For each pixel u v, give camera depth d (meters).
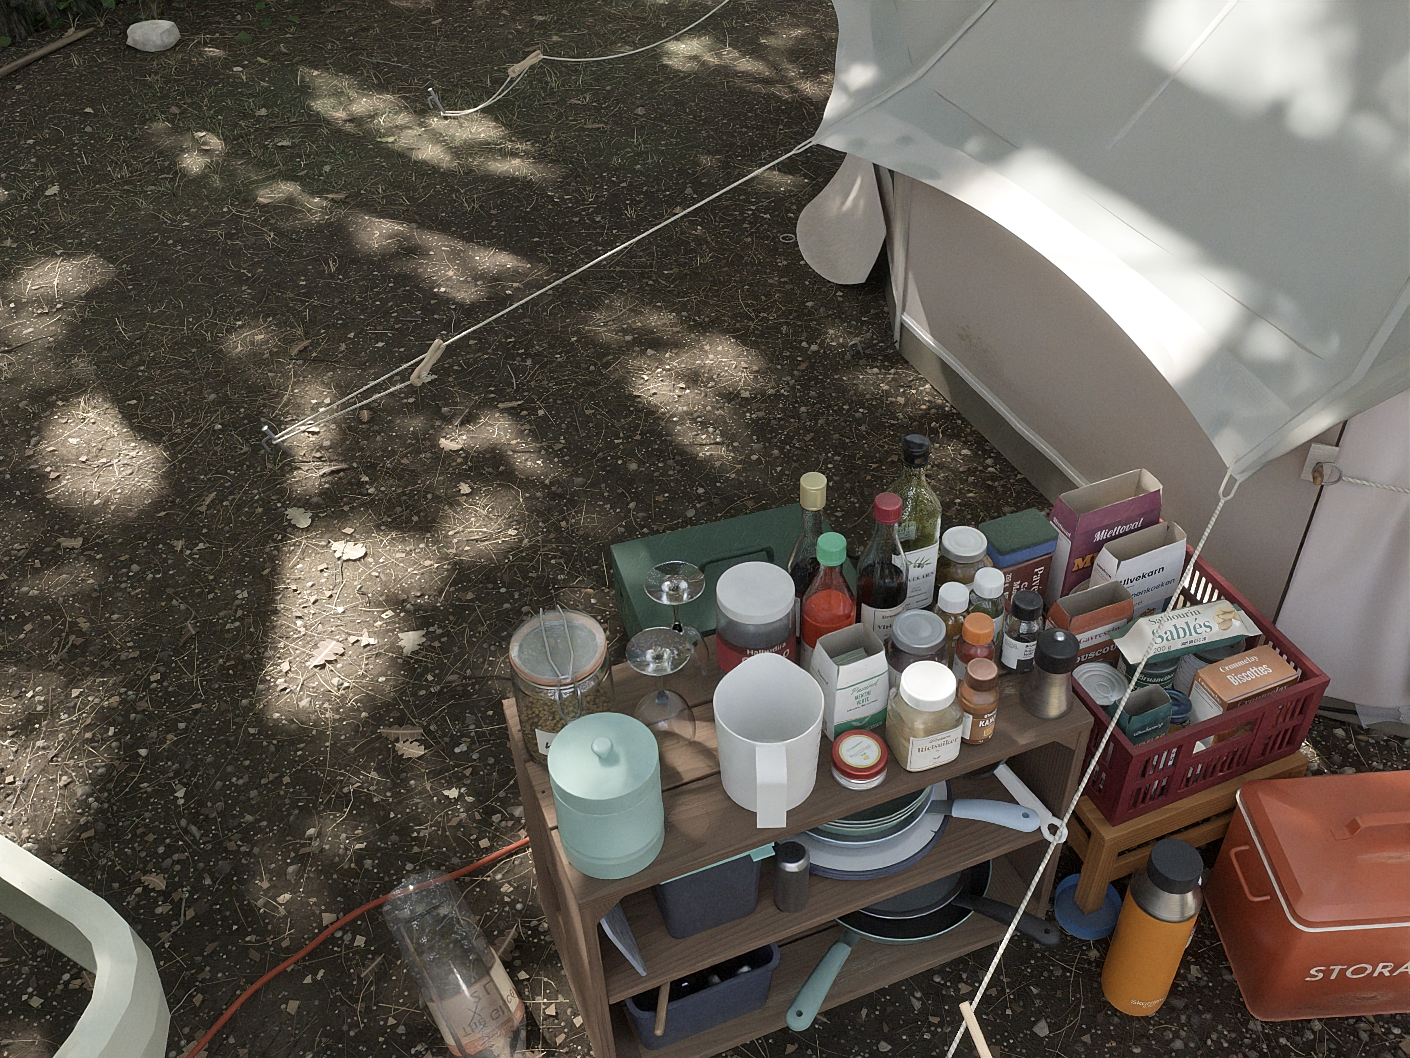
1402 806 1.621
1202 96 2.022
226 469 2.608
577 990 1.657
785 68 3.999
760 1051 1.674
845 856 1.599
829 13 4.323
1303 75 1.916
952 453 2.576
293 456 2.627
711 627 2.044
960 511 2.446
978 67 2.365
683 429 2.660
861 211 3.151
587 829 1.322
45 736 2.104
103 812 1.989
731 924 1.563
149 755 2.066
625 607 2.174
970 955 1.765
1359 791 1.641
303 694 2.154
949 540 1.616
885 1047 1.671
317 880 1.886
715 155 3.572
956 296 2.564
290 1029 1.712
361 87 3.982
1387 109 1.807
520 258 3.184
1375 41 1.857
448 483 2.552
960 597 1.522
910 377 2.774
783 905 1.564
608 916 1.454
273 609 2.302
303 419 2.721
